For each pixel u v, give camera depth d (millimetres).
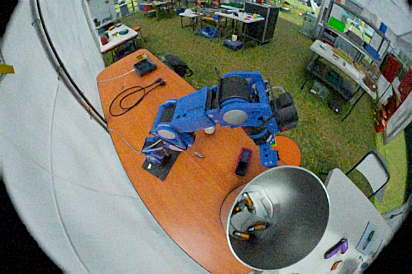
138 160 561
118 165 551
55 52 263
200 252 322
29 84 112
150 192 474
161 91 838
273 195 461
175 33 3252
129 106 763
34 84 138
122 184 449
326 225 157
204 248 335
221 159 580
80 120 405
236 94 192
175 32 3303
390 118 1056
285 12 6284
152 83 888
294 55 2637
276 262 144
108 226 183
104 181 333
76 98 444
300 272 179
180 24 3760
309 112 1648
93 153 380
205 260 297
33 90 131
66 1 431
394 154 882
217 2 2817
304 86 1985
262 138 276
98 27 2647
